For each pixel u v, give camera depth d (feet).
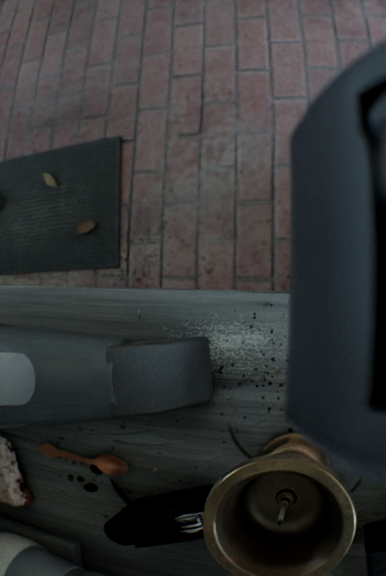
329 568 0.814
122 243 4.337
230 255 4.008
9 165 4.811
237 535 0.949
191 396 1.244
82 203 4.468
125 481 1.421
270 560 0.906
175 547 1.361
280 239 3.878
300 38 3.820
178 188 4.175
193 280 4.106
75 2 4.686
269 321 1.291
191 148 4.145
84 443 1.471
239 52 4.009
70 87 4.611
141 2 4.379
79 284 4.476
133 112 4.347
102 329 1.456
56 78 4.684
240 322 1.317
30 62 4.834
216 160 4.065
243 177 3.981
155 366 1.166
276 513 1.029
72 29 4.660
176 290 1.381
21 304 1.563
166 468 1.377
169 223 4.192
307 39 3.794
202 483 1.339
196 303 1.360
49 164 4.625
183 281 4.136
